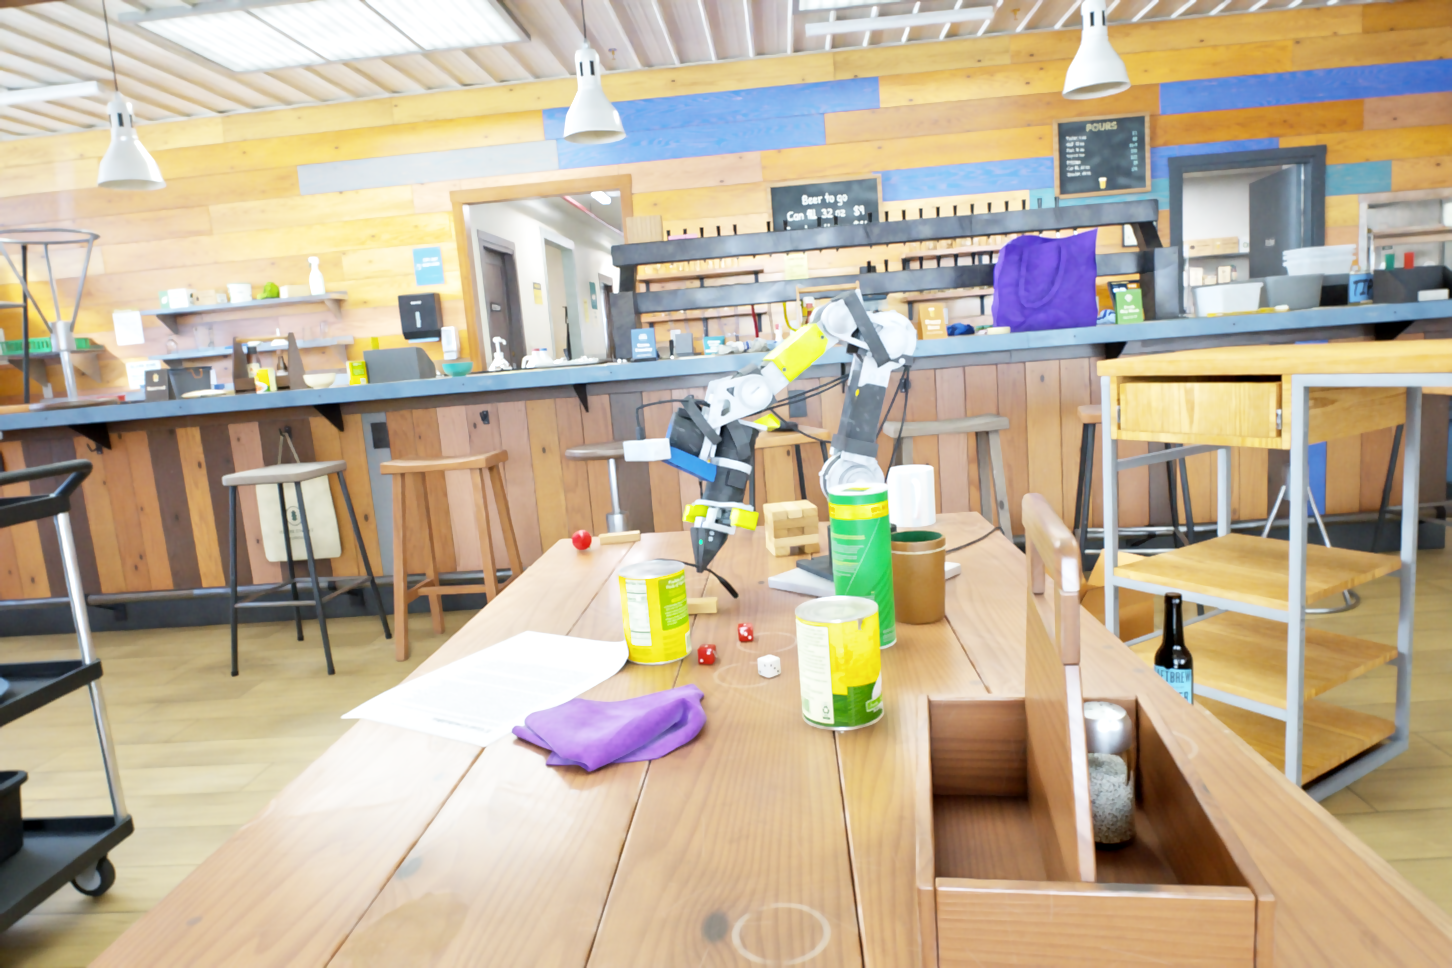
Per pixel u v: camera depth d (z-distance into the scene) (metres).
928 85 6.529
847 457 1.232
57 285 7.106
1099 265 4.236
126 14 4.854
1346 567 2.096
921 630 1.066
